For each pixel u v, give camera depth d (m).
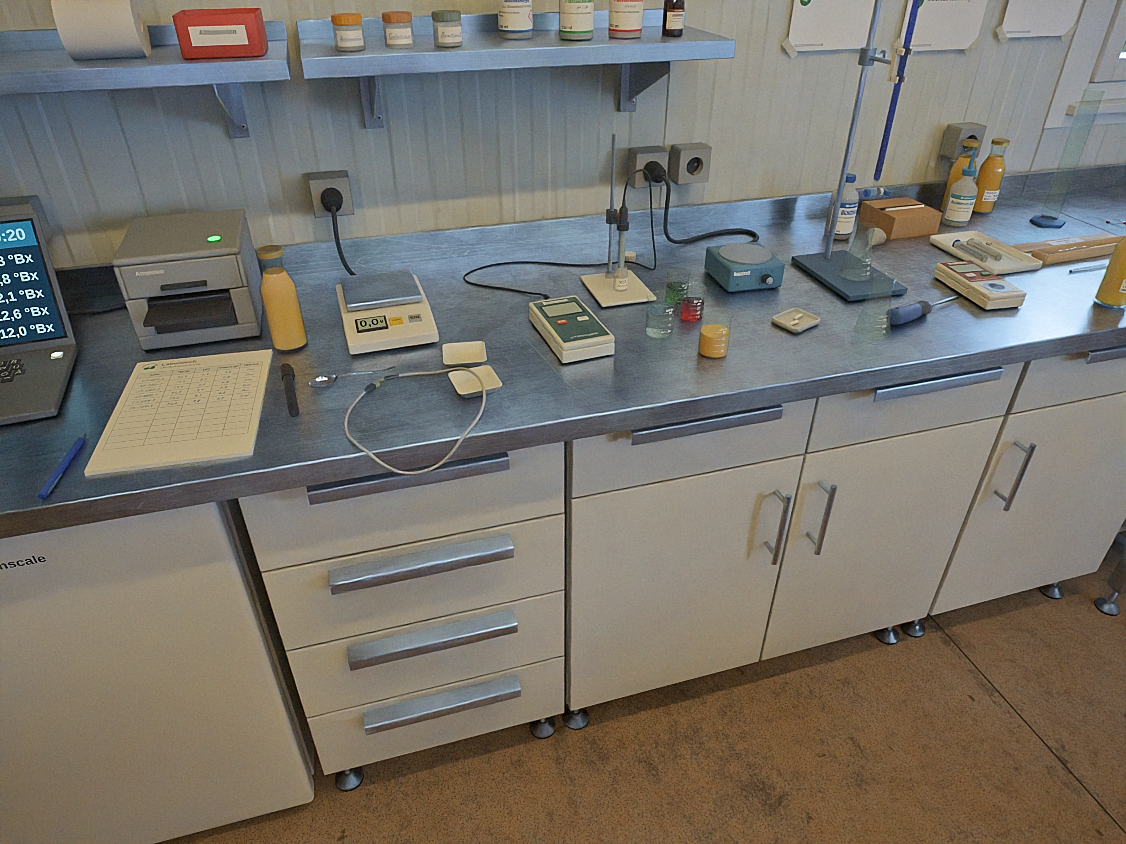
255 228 1.502
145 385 1.173
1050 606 1.994
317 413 1.119
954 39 1.707
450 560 1.218
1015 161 1.954
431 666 1.390
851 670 1.825
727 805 1.548
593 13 1.316
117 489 0.971
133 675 1.200
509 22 1.309
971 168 1.735
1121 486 1.745
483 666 1.432
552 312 1.319
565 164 1.616
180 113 1.361
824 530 1.440
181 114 1.362
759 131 1.705
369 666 1.294
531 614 1.392
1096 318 1.388
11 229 1.194
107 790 1.321
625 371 1.223
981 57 1.766
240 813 1.459
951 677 1.808
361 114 1.447
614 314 1.396
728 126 1.677
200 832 1.499
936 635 1.914
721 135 1.682
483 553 1.231
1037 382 1.456
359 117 1.449
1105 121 1.960
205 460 1.022
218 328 1.286
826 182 1.826
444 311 1.405
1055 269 1.579
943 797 1.562
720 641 1.611
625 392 1.170
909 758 1.634
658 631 1.530
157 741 1.293
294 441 1.060
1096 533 1.825
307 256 1.532
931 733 1.684
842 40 1.632
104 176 1.377
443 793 1.568
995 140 1.782
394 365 1.238
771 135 1.717
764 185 1.780
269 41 1.312
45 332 1.243
